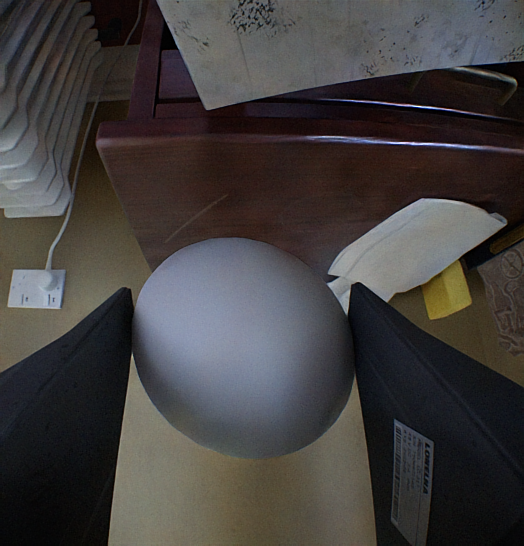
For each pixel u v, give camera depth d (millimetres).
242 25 137
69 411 55
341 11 129
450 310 442
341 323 79
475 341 550
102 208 665
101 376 70
